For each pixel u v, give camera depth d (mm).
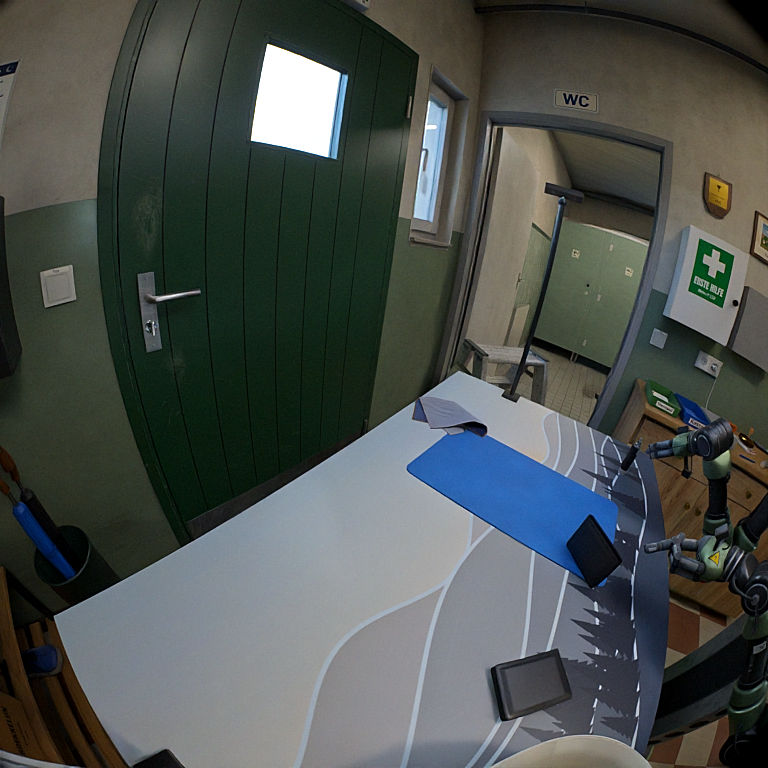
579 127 987
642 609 322
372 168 972
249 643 302
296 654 301
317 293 1046
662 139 706
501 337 2616
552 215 3391
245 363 934
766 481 483
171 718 176
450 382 1076
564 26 683
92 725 264
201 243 674
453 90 1119
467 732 208
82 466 609
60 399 522
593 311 3623
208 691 227
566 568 432
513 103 1134
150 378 705
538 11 704
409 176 1138
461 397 985
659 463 886
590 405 2799
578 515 548
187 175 562
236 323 854
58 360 495
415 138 1059
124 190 469
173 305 686
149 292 618
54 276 417
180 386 786
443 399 923
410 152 1077
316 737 202
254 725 202
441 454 712
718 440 349
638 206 3357
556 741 122
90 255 478
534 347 4356
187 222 621
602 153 2358
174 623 296
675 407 829
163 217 570
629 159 2143
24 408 445
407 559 459
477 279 1803
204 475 960
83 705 307
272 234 818
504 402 989
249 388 984
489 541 498
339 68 680
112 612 272
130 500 759
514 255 2136
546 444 790
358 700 253
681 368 1016
